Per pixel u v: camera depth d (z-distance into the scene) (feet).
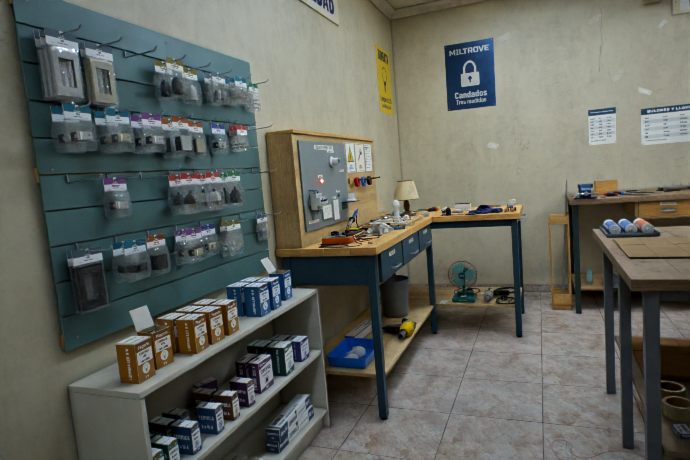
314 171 8.603
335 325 10.521
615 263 5.766
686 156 13.105
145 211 5.499
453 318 13.028
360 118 12.514
